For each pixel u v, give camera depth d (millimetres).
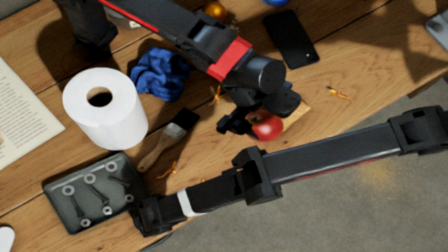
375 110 1340
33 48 1366
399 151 883
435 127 876
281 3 1391
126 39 1375
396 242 2126
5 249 1214
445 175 2195
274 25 1381
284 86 1002
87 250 1246
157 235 1257
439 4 1414
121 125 1114
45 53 1363
